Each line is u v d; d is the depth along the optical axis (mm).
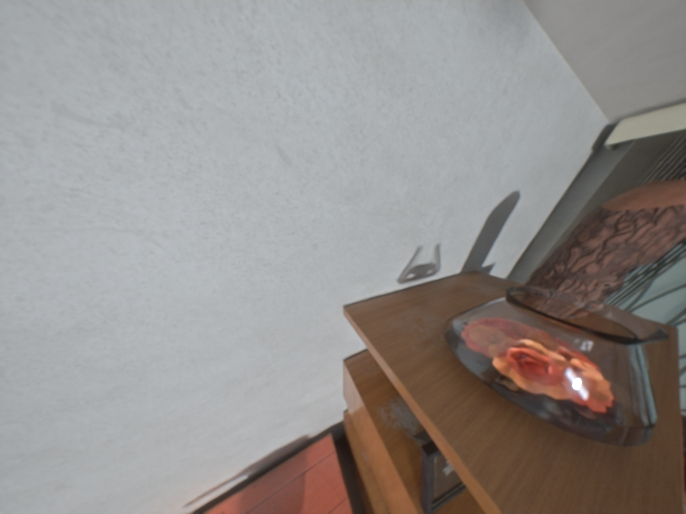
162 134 170
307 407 669
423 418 207
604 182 648
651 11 277
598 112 544
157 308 248
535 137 458
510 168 477
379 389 490
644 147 560
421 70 248
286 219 268
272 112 199
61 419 265
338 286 400
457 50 257
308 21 177
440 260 561
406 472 333
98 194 171
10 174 144
